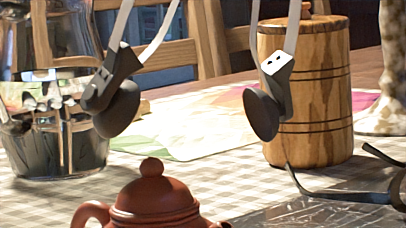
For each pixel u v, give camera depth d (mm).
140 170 616
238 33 2306
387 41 1163
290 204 871
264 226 811
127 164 1082
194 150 1124
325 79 984
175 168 1048
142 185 611
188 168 1044
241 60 5662
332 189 912
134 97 636
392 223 796
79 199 947
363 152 1064
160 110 1404
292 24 685
